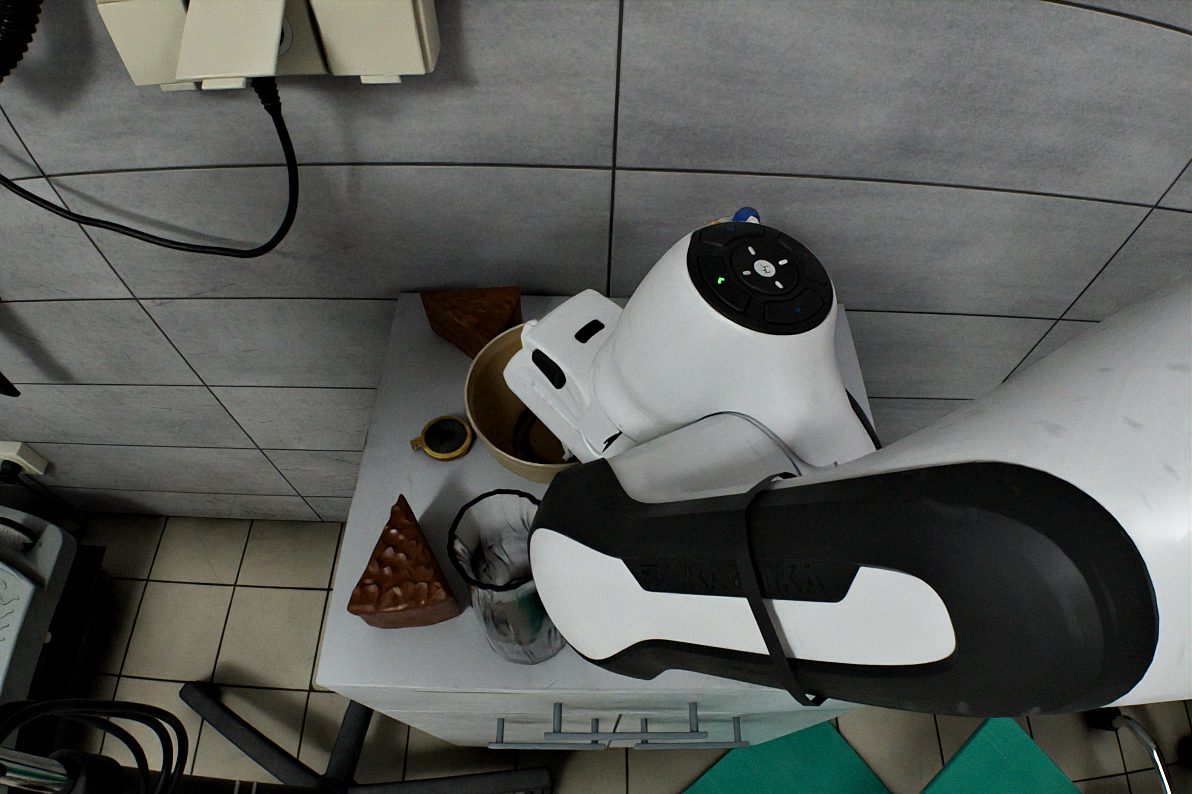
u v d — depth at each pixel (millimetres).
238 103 553
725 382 296
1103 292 777
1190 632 111
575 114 577
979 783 551
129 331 825
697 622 208
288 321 817
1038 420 132
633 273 752
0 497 1311
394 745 1166
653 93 560
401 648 553
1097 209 662
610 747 1186
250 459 1143
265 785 771
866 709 1239
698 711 680
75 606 1156
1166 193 637
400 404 685
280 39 455
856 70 539
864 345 873
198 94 541
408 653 551
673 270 287
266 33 415
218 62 412
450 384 702
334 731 1171
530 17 500
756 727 851
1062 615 116
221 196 642
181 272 734
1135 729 1106
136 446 1101
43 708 351
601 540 242
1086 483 119
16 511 1083
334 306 795
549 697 579
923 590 139
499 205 665
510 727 818
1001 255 726
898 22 500
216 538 1359
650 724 790
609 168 628
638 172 632
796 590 165
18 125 545
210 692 1155
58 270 720
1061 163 613
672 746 711
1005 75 536
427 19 468
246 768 1123
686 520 202
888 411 1020
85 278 734
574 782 1150
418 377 705
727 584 187
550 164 623
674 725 805
